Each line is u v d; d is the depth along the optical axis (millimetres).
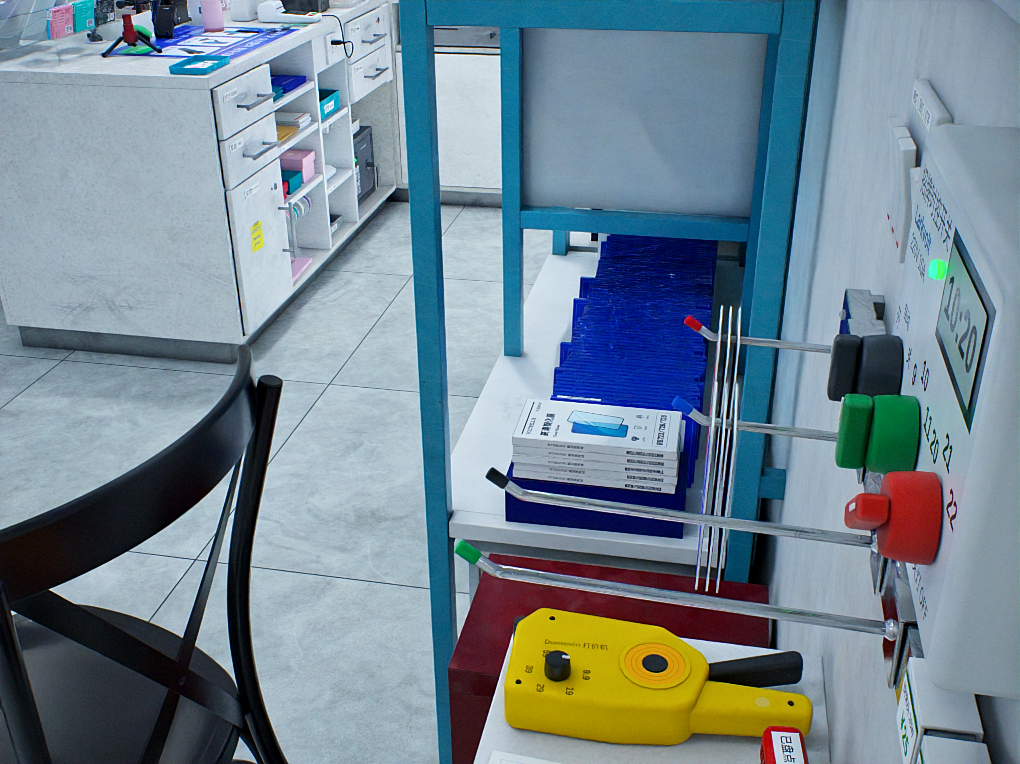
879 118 743
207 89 2662
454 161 4158
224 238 2843
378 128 4140
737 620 1229
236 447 1006
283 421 2749
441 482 1388
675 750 718
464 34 3943
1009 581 272
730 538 1338
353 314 3345
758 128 1619
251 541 1160
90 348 3118
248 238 2926
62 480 2510
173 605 2104
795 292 1403
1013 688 287
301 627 2043
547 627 774
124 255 2929
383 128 4136
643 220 1695
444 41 3969
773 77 1558
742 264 2214
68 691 1278
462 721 1197
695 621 1228
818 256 1117
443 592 1470
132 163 2797
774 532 452
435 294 1267
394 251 3834
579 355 1603
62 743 1205
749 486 1299
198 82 2659
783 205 1137
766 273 1174
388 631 2030
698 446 1538
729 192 1679
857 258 796
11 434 2703
